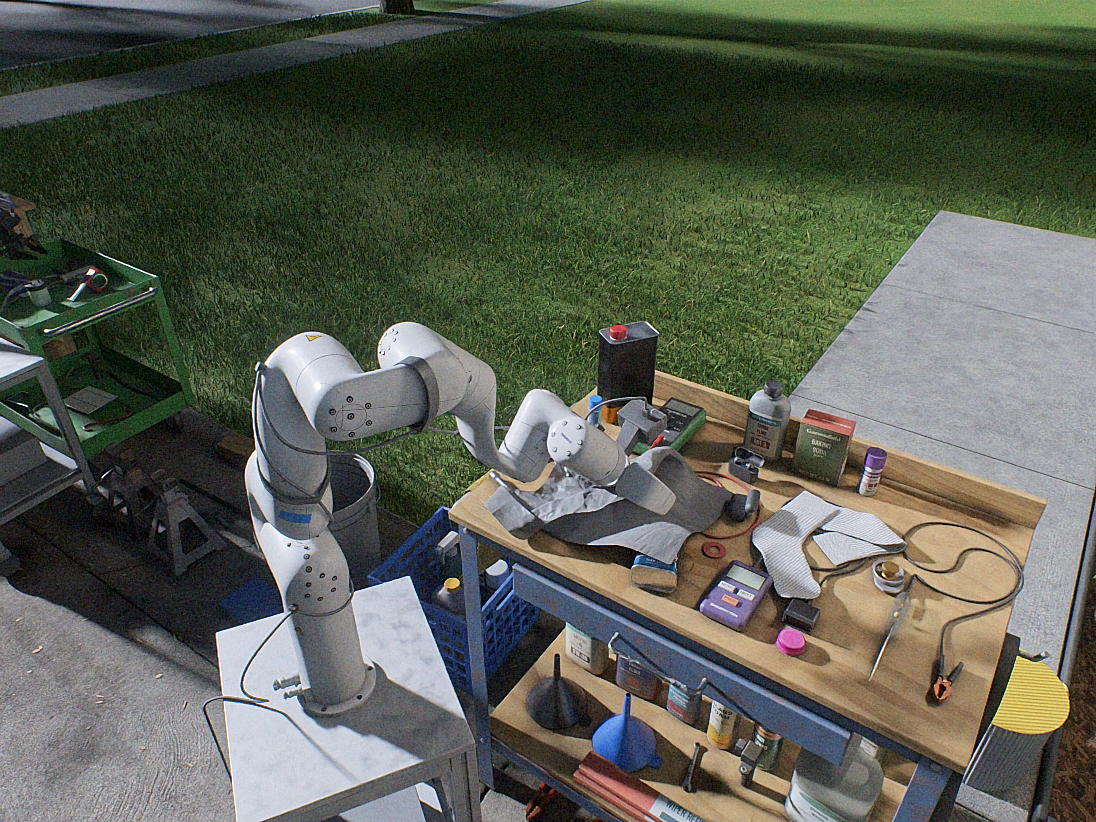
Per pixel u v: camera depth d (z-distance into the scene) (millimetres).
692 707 1782
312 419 920
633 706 1861
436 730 1217
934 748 1060
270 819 1106
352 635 1204
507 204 5216
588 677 1928
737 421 1664
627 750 1720
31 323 2639
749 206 5113
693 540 1388
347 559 2314
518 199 5278
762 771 1726
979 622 1236
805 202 5157
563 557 1355
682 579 1313
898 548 1363
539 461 1194
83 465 2605
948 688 1123
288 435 988
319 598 1107
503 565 2227
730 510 1424
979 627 1228
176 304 4023
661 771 1727
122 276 2911
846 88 7904
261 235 4816
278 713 1243
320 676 1204
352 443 3073
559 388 3352
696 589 1294
